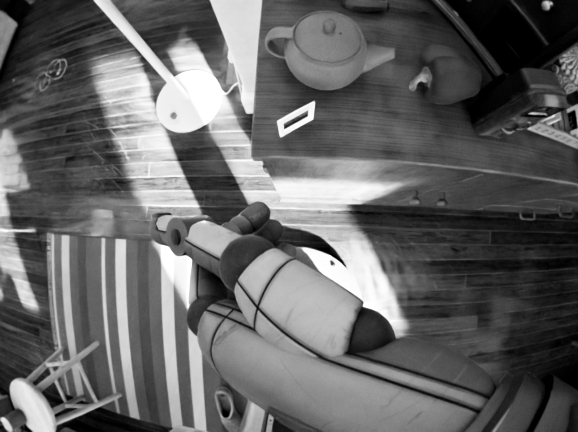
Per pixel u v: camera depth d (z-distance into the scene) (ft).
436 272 3.526
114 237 3.874
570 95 1.036
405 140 1.111
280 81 1.158
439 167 1.112
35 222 4.023
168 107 3.786
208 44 3.879
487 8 0.873
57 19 4.232
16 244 4.055
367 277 3.597
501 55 1.019
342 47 0.903
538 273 3.374
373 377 0.189
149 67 3.942
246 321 0.268
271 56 1.166
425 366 0.185
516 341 3.362
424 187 1.769
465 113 1.092
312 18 0.919
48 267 3.968
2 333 4.055
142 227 3.843
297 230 3.684
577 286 3.276
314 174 1.579
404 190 1.955
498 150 1.075
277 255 0.289
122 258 3.832
